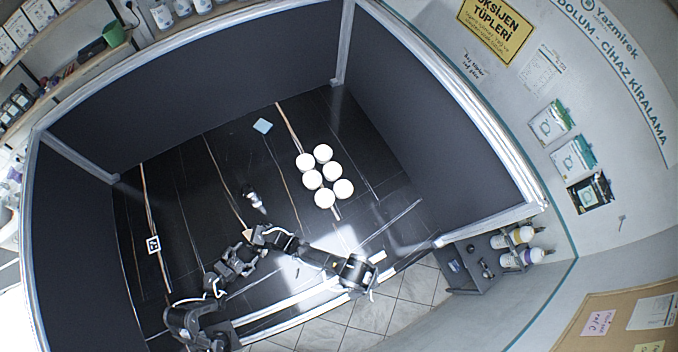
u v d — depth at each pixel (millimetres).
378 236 1046
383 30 848
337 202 1111
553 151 852
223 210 1086
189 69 883
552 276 856
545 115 793
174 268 963
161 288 918
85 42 914
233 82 1070
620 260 444
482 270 1290
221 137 1248
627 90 367
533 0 620
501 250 1337
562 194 852
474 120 601
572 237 817
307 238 1042
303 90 1363
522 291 977
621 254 460
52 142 667
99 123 816
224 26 762
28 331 1132
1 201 966
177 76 879
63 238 618
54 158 691
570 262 808
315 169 1177
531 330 637
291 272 980
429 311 1616
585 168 642
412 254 1010
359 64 1142
